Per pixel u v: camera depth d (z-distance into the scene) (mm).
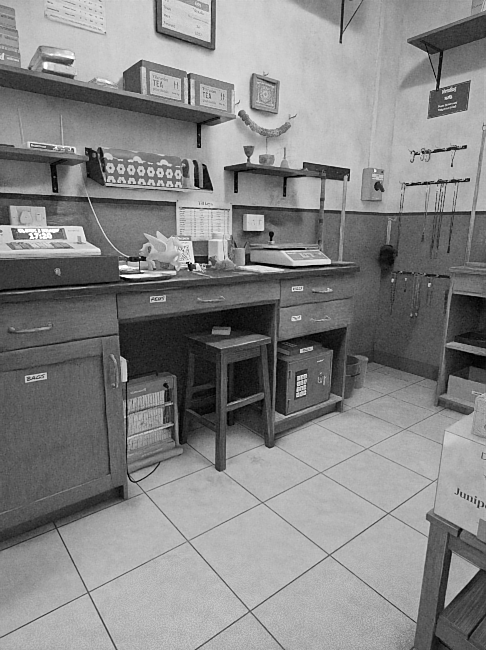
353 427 2271
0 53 1360
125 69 1776
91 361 1443
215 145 2114
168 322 2126
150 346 2088
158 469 1856
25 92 1570
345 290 2226
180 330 2179
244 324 2163
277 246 2049
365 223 2985
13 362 1283
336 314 2217
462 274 2326
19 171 1607
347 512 1592
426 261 2920
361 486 1753
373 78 2748
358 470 1869
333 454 1998
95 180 1718
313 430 2232
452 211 2655
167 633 1110
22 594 1221
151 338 2083
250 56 2142
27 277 1266
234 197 2245
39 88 1532
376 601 1214
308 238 2655
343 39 2518
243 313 2158
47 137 1643
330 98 2543
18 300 1237
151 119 1886
